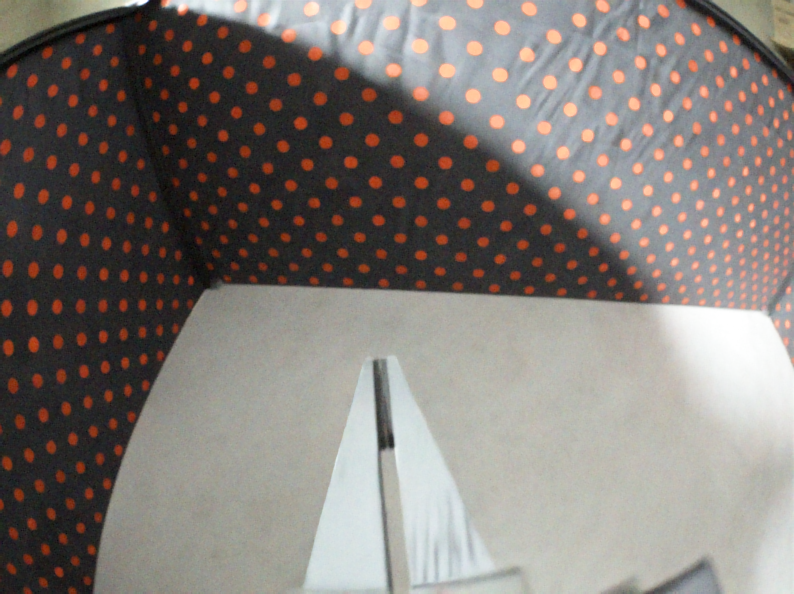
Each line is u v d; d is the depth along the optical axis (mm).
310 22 297
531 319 552
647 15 213
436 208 485
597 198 432
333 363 504
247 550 302
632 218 443
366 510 61
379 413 89
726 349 462
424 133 403
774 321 479
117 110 308
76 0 380
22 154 158
